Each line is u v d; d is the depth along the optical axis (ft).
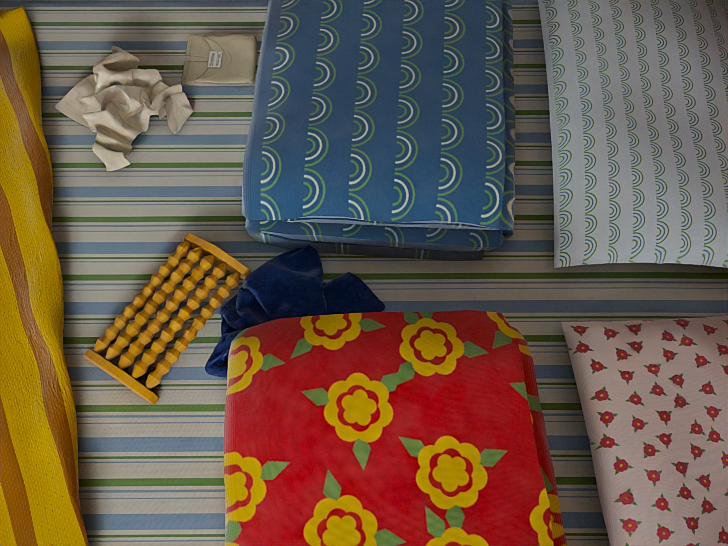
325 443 3.442
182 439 4.000
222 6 5.317
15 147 4.726
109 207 4.612
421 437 3.453
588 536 3.782
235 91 4.988
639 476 3.608
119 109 4.742
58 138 4.832
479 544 3.252
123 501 3.867
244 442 3.464
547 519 3.318
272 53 4.466
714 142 4.418
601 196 4.310
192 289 4.372
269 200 4.125
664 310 4.305
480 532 3.274
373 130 4.185
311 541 3.267
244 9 5.304
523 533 3.279
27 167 4.617
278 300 4.210
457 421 3.483
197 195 4.645
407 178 4.084
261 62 4.487
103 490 3.892
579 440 3.990
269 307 4.179
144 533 3.799
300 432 3.466
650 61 4.684
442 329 3.762
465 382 3.565
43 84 5.020
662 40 4.738
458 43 4.452
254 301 4.228
